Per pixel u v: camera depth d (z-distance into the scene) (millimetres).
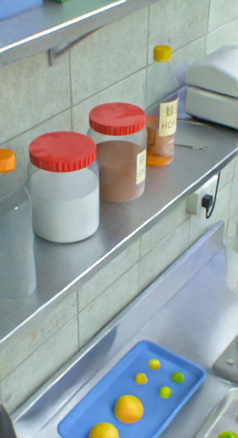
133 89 1411
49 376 1529
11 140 1147
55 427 1521
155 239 1744
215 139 1423
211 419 1525
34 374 1472
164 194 1240
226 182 2015
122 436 1499
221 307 1859
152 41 1409
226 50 1477
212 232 1982
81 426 1520
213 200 1888
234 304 1870
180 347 1730
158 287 1789
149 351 1713
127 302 1733
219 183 1972
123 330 1699
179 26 1479
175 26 1465
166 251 1826
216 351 1720
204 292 1911
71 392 1579
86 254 1085
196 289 1921
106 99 1341
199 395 1600
